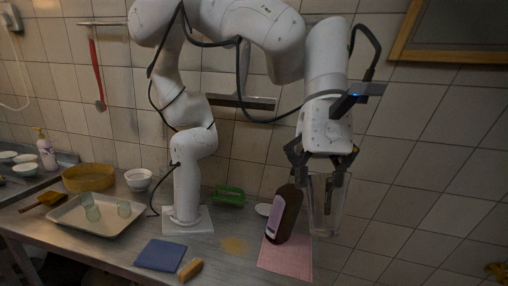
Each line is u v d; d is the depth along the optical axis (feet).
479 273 2.944
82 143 4.145
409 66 2.200
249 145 3.120
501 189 2.436
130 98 3.370
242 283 2.211
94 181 3.502
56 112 3.985
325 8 2.195
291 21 1.332
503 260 2.774
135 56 3.036
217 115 3.062
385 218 2.997
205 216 3.020
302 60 1.552
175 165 2.409
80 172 4.042
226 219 3.084
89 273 4.449
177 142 2.295
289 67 1.524
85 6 2.932
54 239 2.643
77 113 3.840
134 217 2.843
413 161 2.576
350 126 1.485
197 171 2.514
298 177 1.528
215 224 2.983
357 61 2.310
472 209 2.616
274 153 3.060
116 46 3.055
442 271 3.094
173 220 2.866
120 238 2.695
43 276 5.146
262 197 3.455
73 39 3.209
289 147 1.497
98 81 3.191
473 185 2.501
